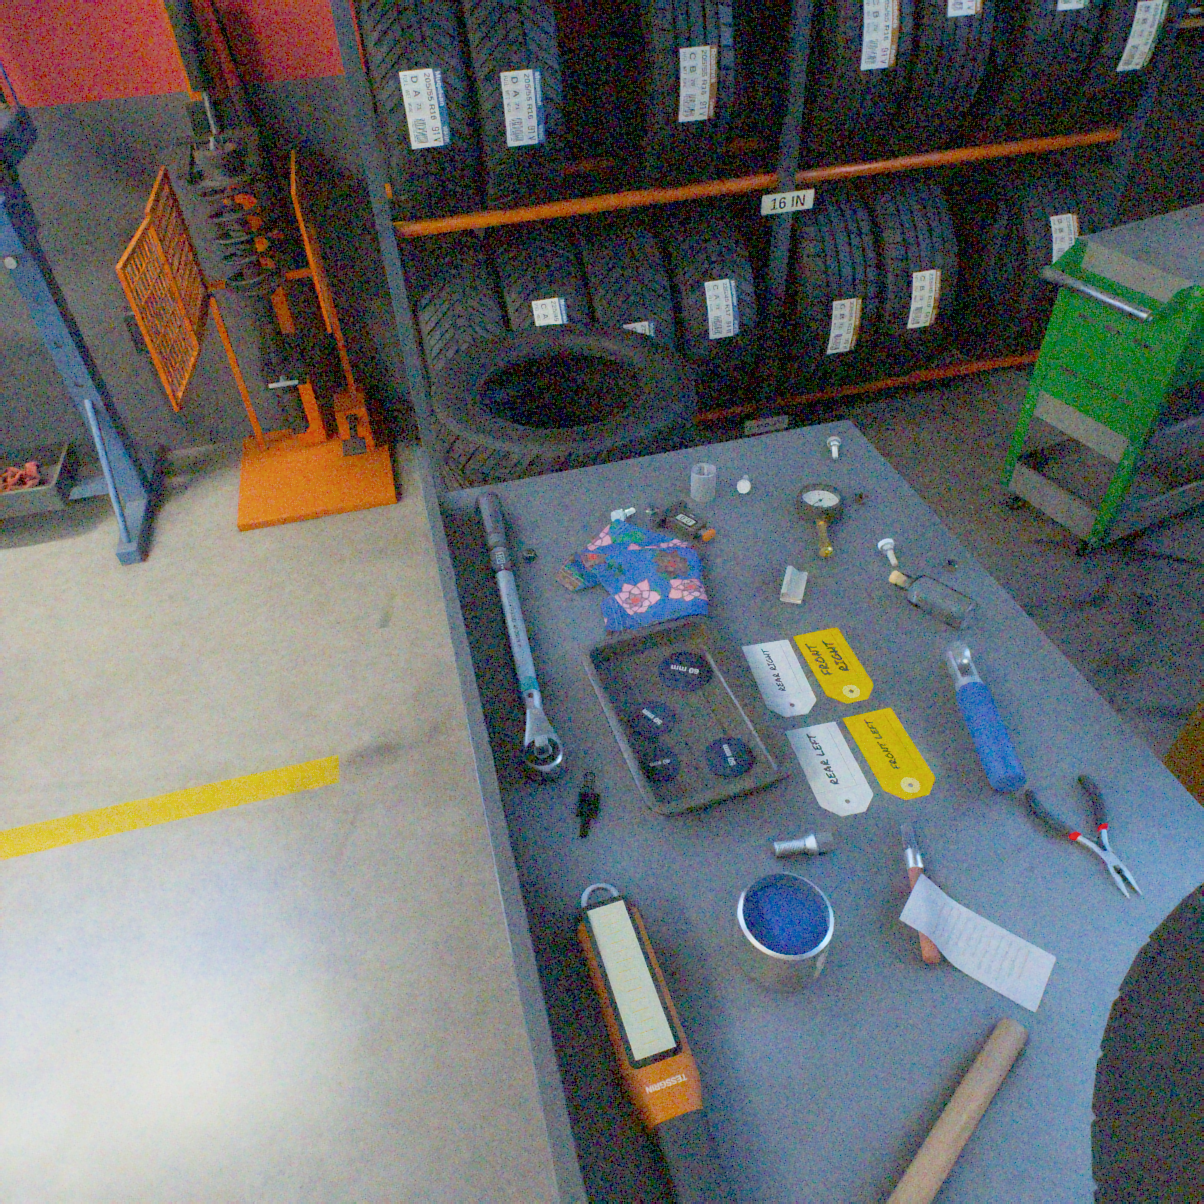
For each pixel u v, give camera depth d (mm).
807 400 2930
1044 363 2306
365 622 2367
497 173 2140
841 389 2940
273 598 2454
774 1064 688
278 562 2570
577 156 2754
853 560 1124
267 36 2359
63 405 2848
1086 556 2440
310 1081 1522
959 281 3275
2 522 2775
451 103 1987
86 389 2485
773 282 2574
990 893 784
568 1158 576
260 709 2154
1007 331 2846
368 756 2034
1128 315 1923
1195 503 2459
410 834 1876
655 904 790
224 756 2052
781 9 2585
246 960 1686
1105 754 889
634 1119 663
